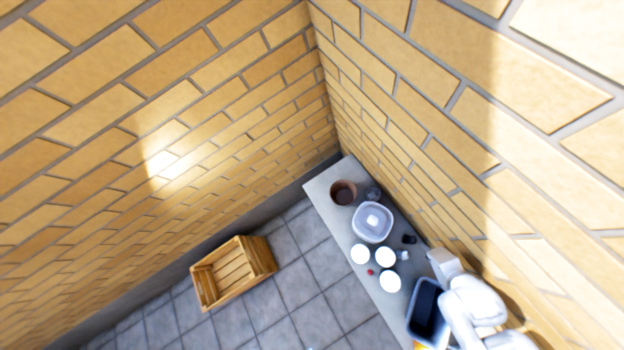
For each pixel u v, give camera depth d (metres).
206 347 1.602
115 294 1.365
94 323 1.569
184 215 1.051
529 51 0.198
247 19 0.509
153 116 0.575
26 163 0.504
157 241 1.111
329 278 1.571
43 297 0.971
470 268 0.646
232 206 1.249
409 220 0.944
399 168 0.669
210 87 0.596
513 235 0.380
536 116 0.226
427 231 0.804
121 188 0.712
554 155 0.233
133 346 1.733
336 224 1.041
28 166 0.511
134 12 0.401
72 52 0.400
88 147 0.549
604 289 0.278
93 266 0.986
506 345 0.400
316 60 0.718
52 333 1.325
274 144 0.976
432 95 0.345
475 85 0.270
